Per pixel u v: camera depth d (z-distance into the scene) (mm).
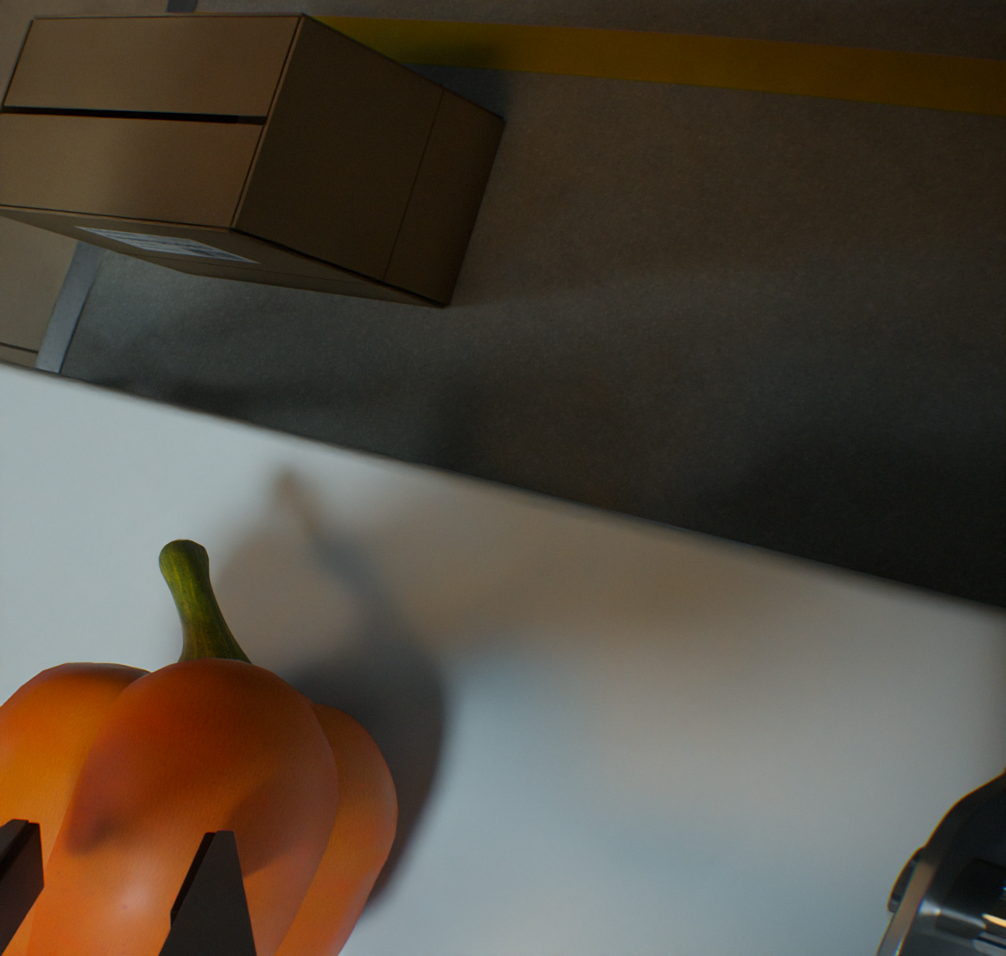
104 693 303
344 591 359
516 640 331
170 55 1292
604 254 1337
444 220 1388
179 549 339
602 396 1313
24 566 419
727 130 1289
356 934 339
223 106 1246
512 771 326
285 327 1523
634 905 304
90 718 301
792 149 1252
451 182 1383
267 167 1223
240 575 377
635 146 1338
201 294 1594
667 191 1312
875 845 279
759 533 1210
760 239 1255
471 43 1458
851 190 1216
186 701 289
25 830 278
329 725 313
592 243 1346
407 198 1347
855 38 1234
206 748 284
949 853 203
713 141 1295
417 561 349
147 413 404
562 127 1384
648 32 1349
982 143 1158
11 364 440
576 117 1378
